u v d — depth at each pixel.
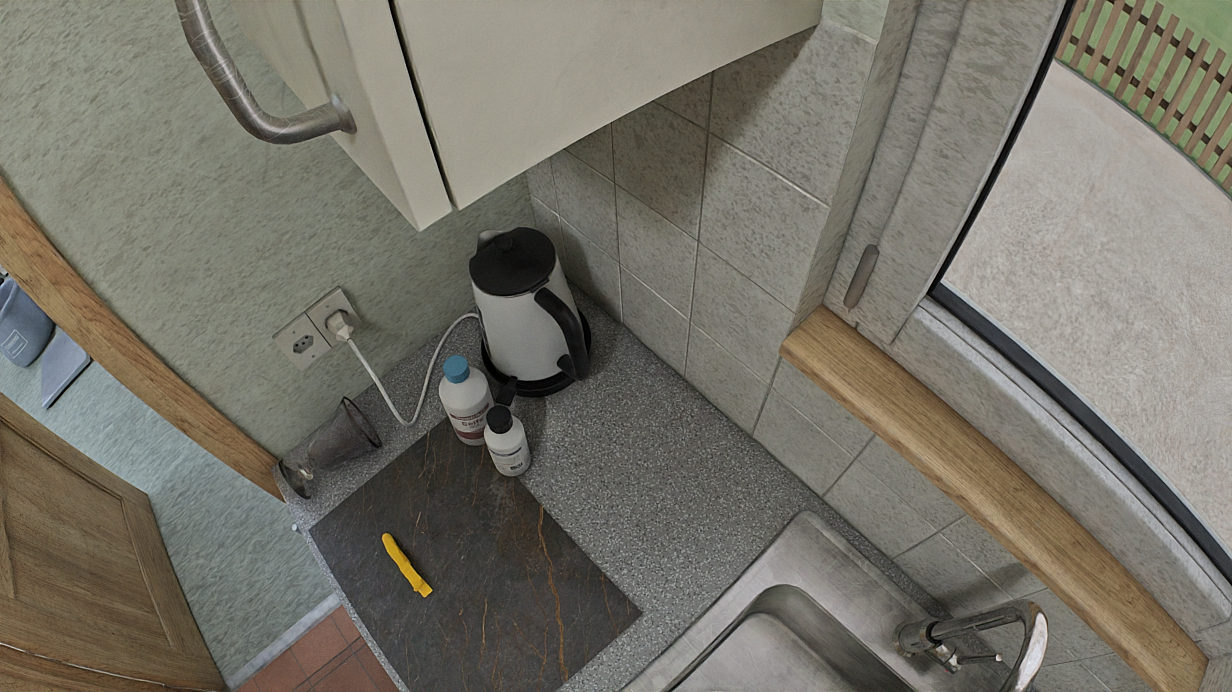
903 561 0.683
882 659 0.630
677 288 0.720
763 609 0.814
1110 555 0.429
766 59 0.389
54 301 0.368
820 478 0.731
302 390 0.772
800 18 0.311
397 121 0.179
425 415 0.843
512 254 0.718
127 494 1.463
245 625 1.407
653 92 0.267
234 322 0.609
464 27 0.171
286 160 0.543
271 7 0.212
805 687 0.760
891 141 0.409
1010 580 0.514
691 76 0.279
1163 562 0.345
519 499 0.768
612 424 0.833
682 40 0.255
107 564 1.102
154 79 0.359
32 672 0.541
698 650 0.654
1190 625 0.331
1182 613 0.338
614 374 0.879
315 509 0.754
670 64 0.261
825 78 0.361
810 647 0.791
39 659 0.596
